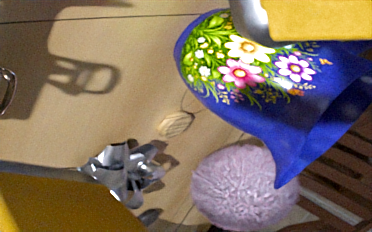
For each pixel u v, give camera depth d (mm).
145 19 362
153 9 359
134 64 391
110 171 426
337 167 3570
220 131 585
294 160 356
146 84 420
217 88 370
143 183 499
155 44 390
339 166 3569
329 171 1423
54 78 342
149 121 465
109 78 382
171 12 375
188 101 487
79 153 426
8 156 366
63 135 393
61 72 342
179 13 382
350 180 1406
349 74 340
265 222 559
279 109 353
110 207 56
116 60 373
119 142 456
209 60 370
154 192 583
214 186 546
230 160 550
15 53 303
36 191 55
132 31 362
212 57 369
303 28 66
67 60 338
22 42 300
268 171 542
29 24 294
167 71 427
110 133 436
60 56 331
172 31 393
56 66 335
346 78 338
